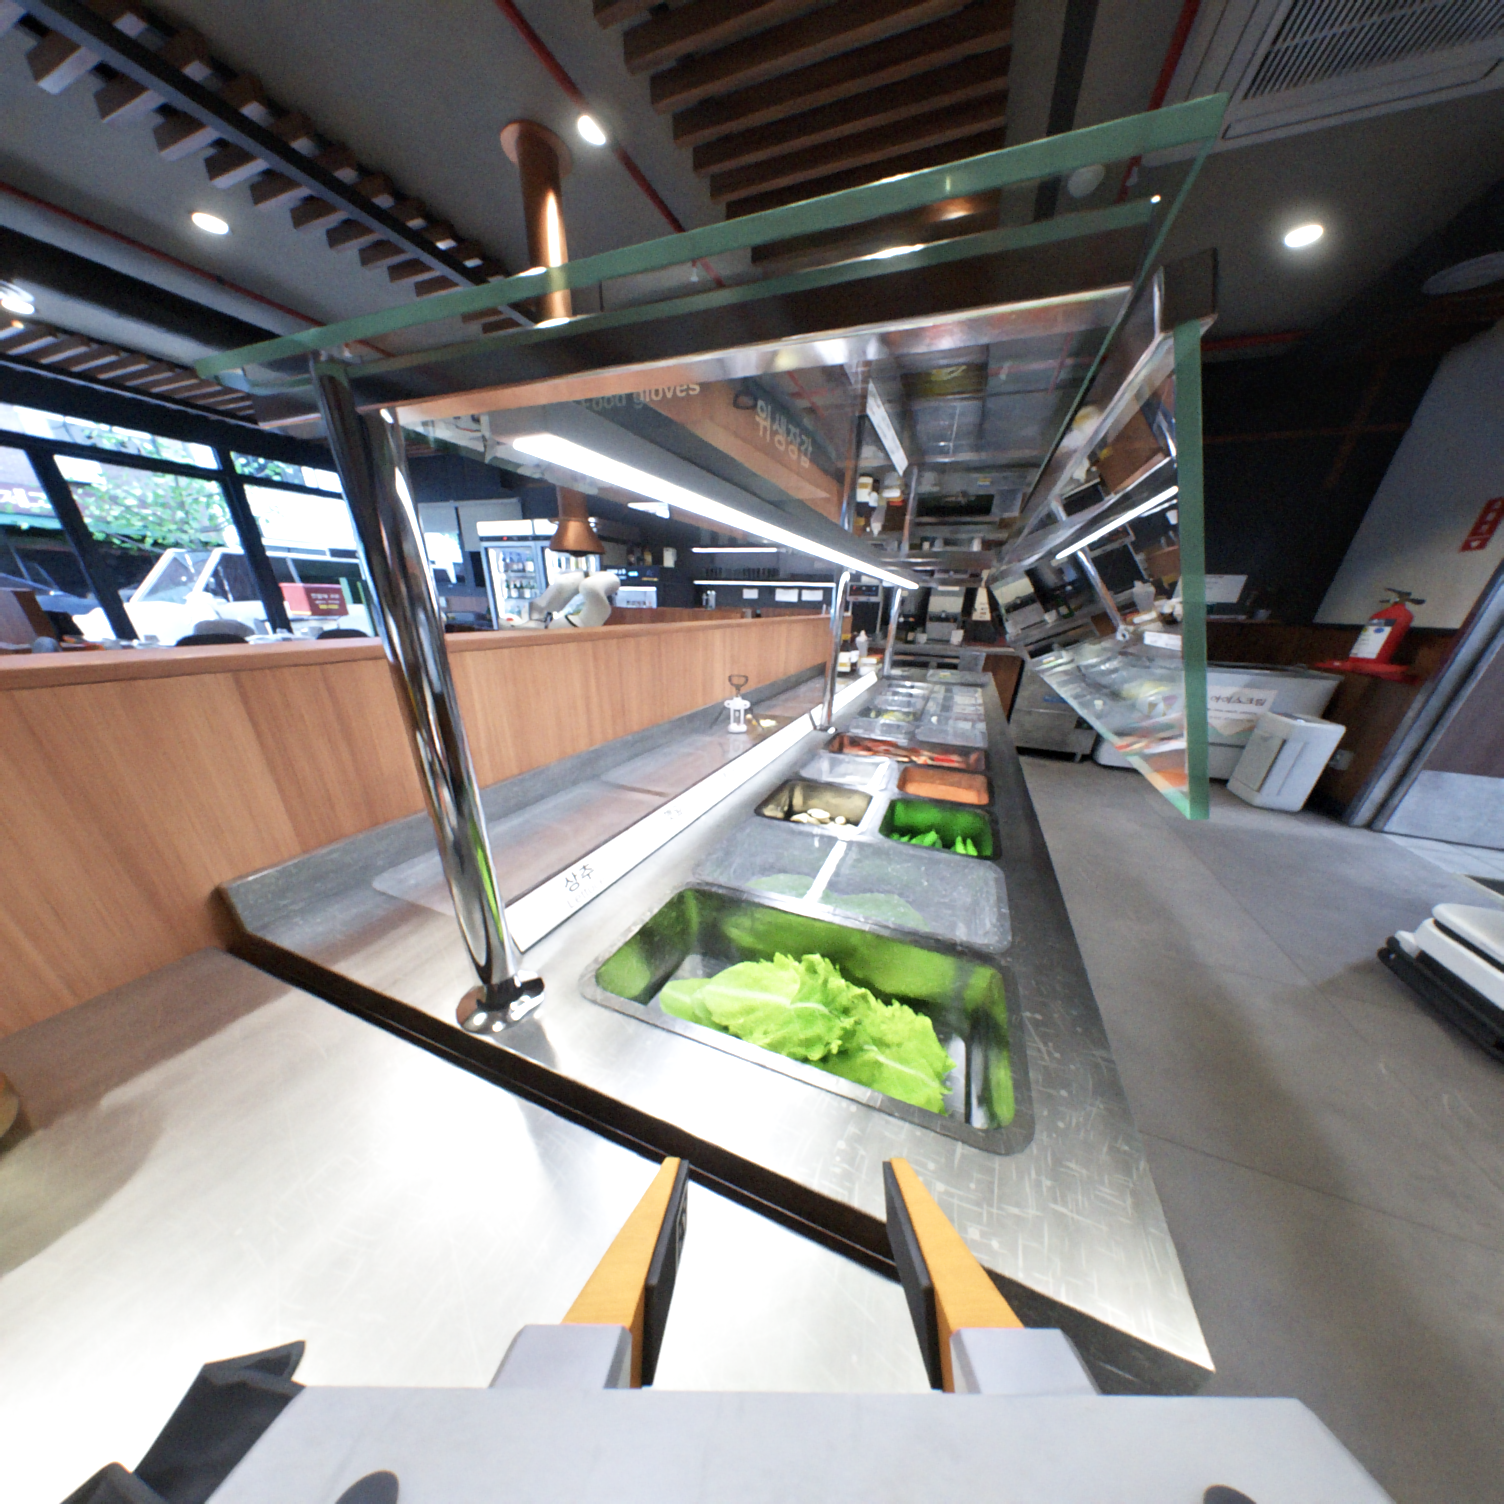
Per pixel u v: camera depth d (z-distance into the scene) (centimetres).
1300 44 117.6
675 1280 9.6
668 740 101.3
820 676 201.2
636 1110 28.9
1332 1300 74.0
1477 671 206.8
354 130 152.5
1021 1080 31.1
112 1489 15.0
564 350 16.2
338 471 21.3
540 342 16.4
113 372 314.3
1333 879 193.8
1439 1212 85.5
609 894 49.5
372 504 21.7
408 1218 23.5
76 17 92.3
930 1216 9.5
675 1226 9.7
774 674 158.3
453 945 41.7
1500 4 108.9
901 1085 37.6
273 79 137.9
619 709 87.4
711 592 408.8
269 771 43.2
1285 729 250.2
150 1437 17.2
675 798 63.7
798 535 53.1
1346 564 284.7
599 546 201.7
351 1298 20.8
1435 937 131.6
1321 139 145.6
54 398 337.1
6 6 114.7
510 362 17.1
